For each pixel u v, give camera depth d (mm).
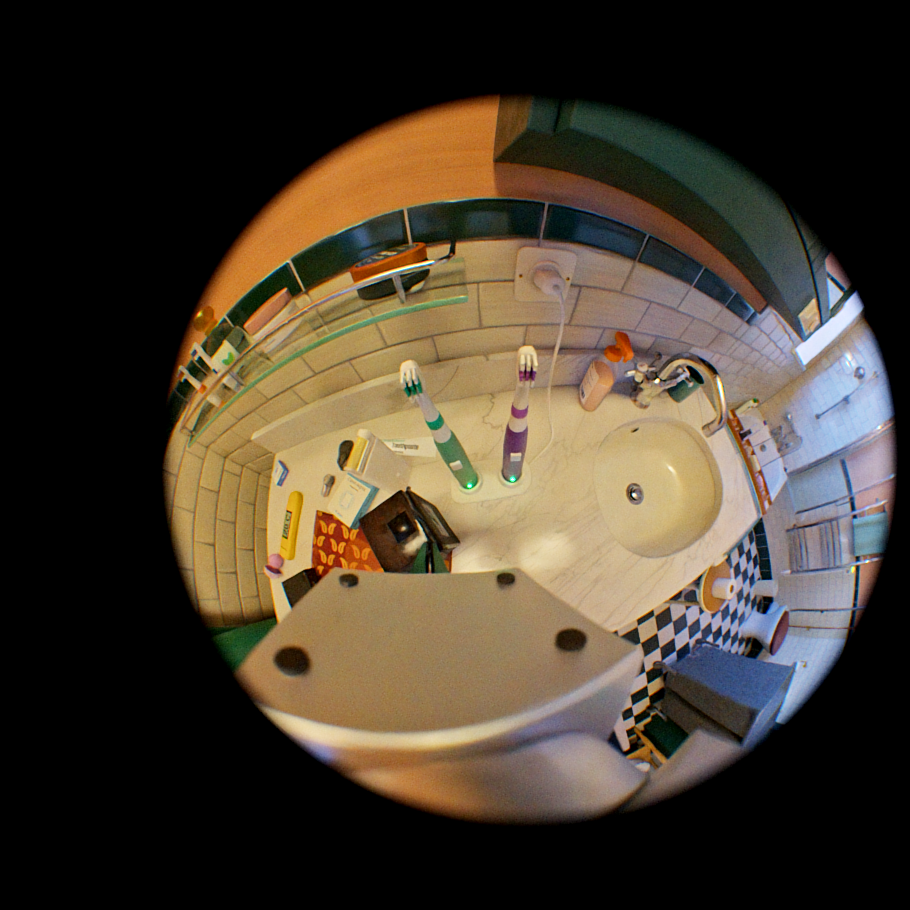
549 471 348
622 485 536
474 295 212
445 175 60
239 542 167
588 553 303
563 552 300
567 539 309
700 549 322
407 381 88
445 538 208
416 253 93
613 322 300
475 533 295
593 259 185
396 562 149
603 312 277
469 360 307
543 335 309
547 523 315
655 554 363
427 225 105
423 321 223
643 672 792
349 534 255
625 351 246
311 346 87
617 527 486
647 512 514
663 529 484
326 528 245
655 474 561
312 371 198
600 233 145
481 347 302
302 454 287
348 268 107
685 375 351
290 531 212
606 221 128
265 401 171
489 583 54
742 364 472
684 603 826
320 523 244
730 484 398
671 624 944
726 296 215
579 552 303
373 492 280
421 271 110
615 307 269
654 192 56
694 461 496
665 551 365
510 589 51
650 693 704
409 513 168
